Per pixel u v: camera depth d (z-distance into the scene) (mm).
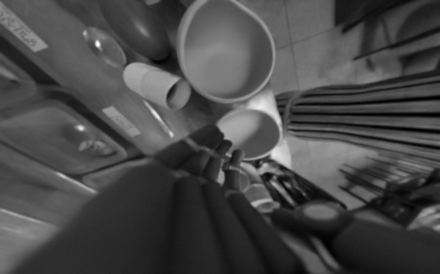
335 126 285
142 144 216
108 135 213
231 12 109
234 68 165
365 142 233
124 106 180
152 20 107
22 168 204
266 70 144
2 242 182
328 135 308
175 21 140
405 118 177
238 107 203
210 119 207
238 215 57
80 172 225
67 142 237
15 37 131
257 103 203
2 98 154
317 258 1825
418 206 940
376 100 210
